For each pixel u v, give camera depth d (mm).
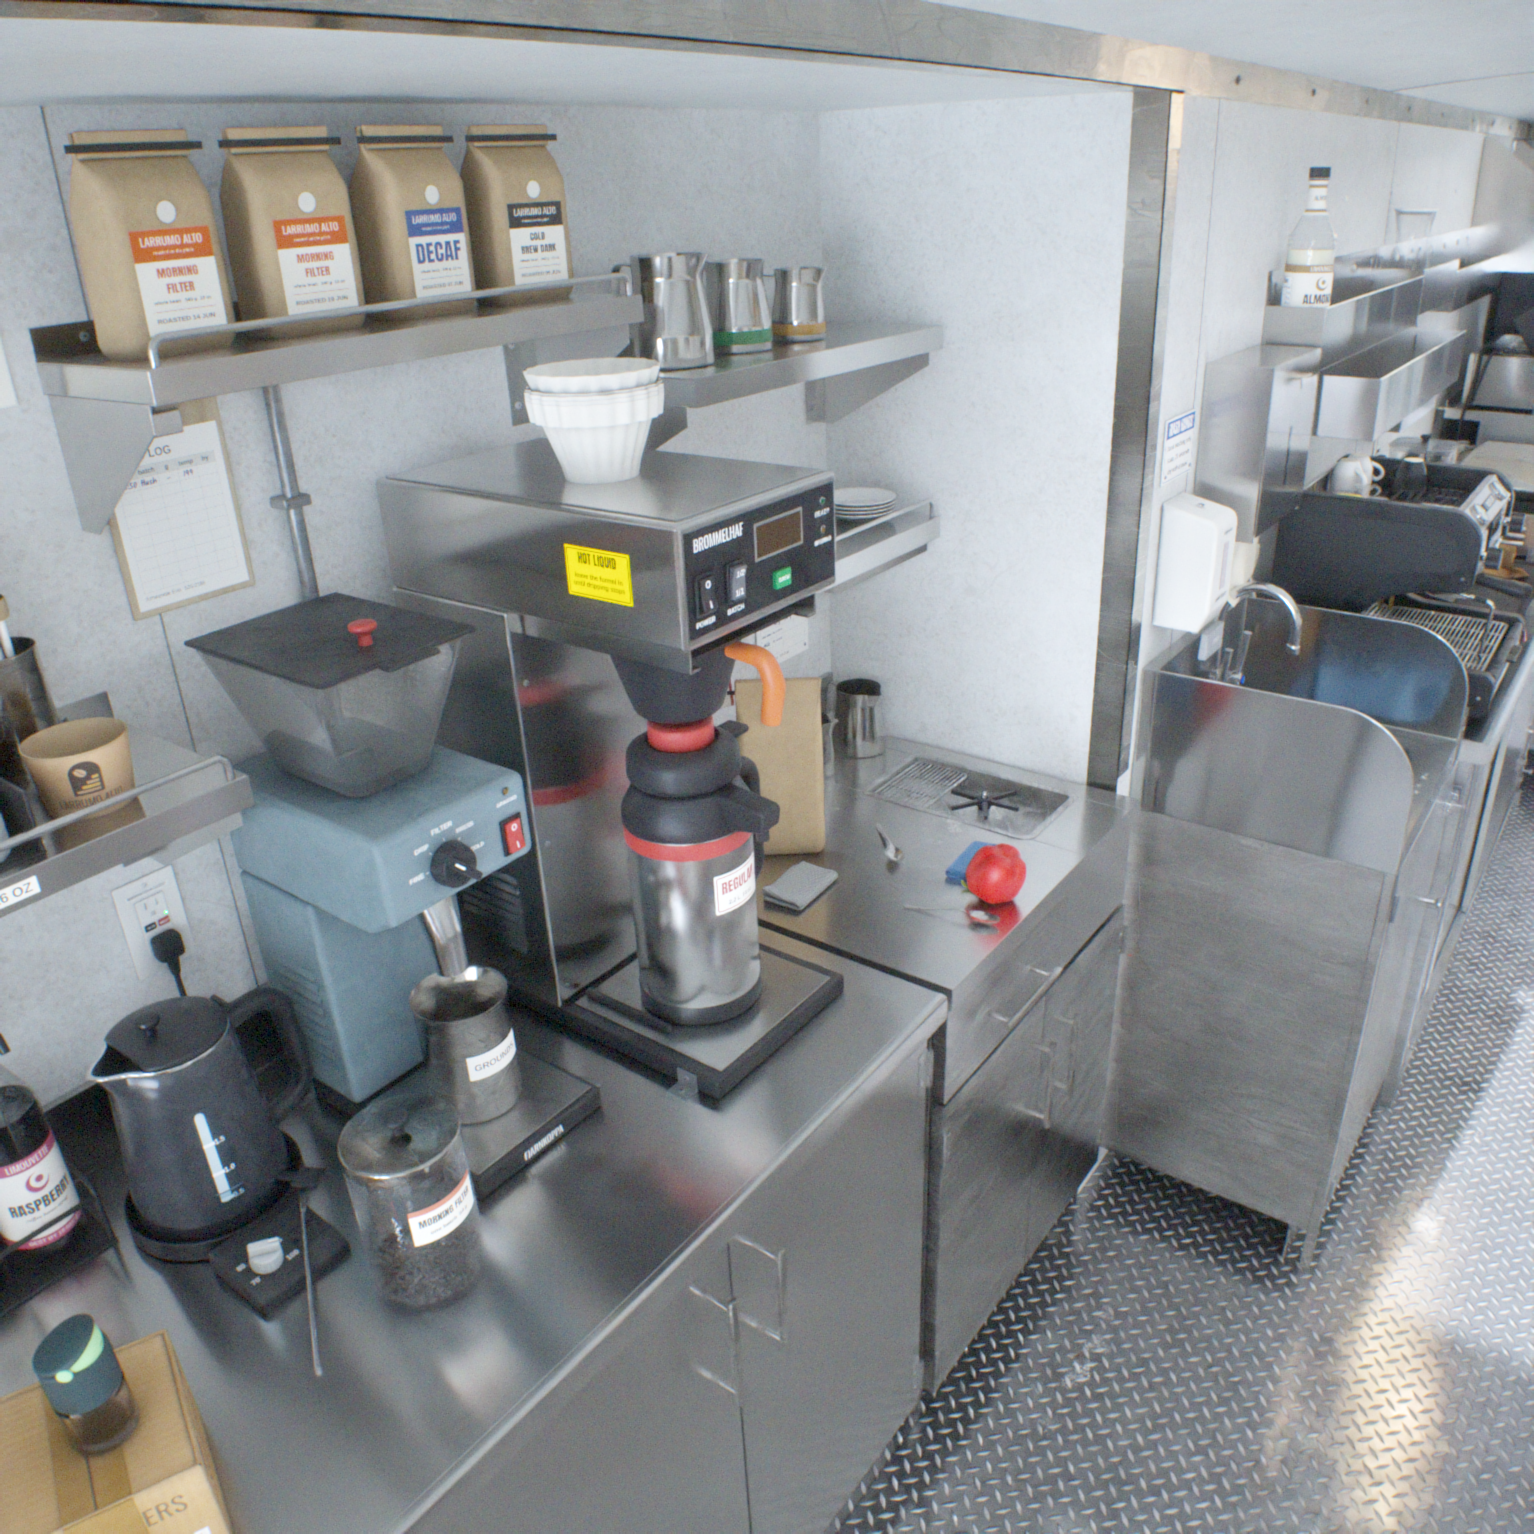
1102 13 1276
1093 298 1766
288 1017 1287
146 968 1325
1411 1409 1970
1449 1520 1794
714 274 1634
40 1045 1251
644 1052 1445
